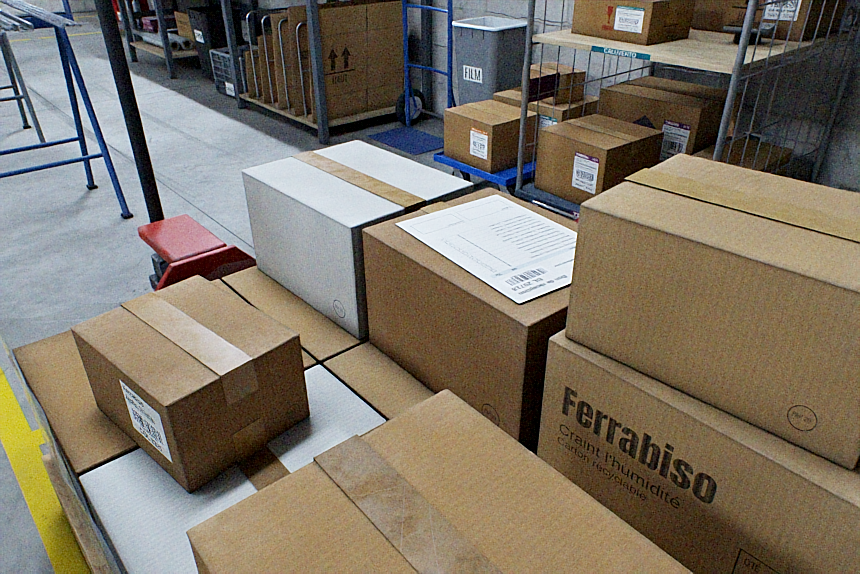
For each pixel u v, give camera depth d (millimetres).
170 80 4667
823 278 532
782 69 2291
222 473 874
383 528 525
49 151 3305
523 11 3054
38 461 1449
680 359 655
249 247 2356
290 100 3643
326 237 1096
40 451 1476
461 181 1196
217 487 853
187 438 806
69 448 918
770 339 581
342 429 945
